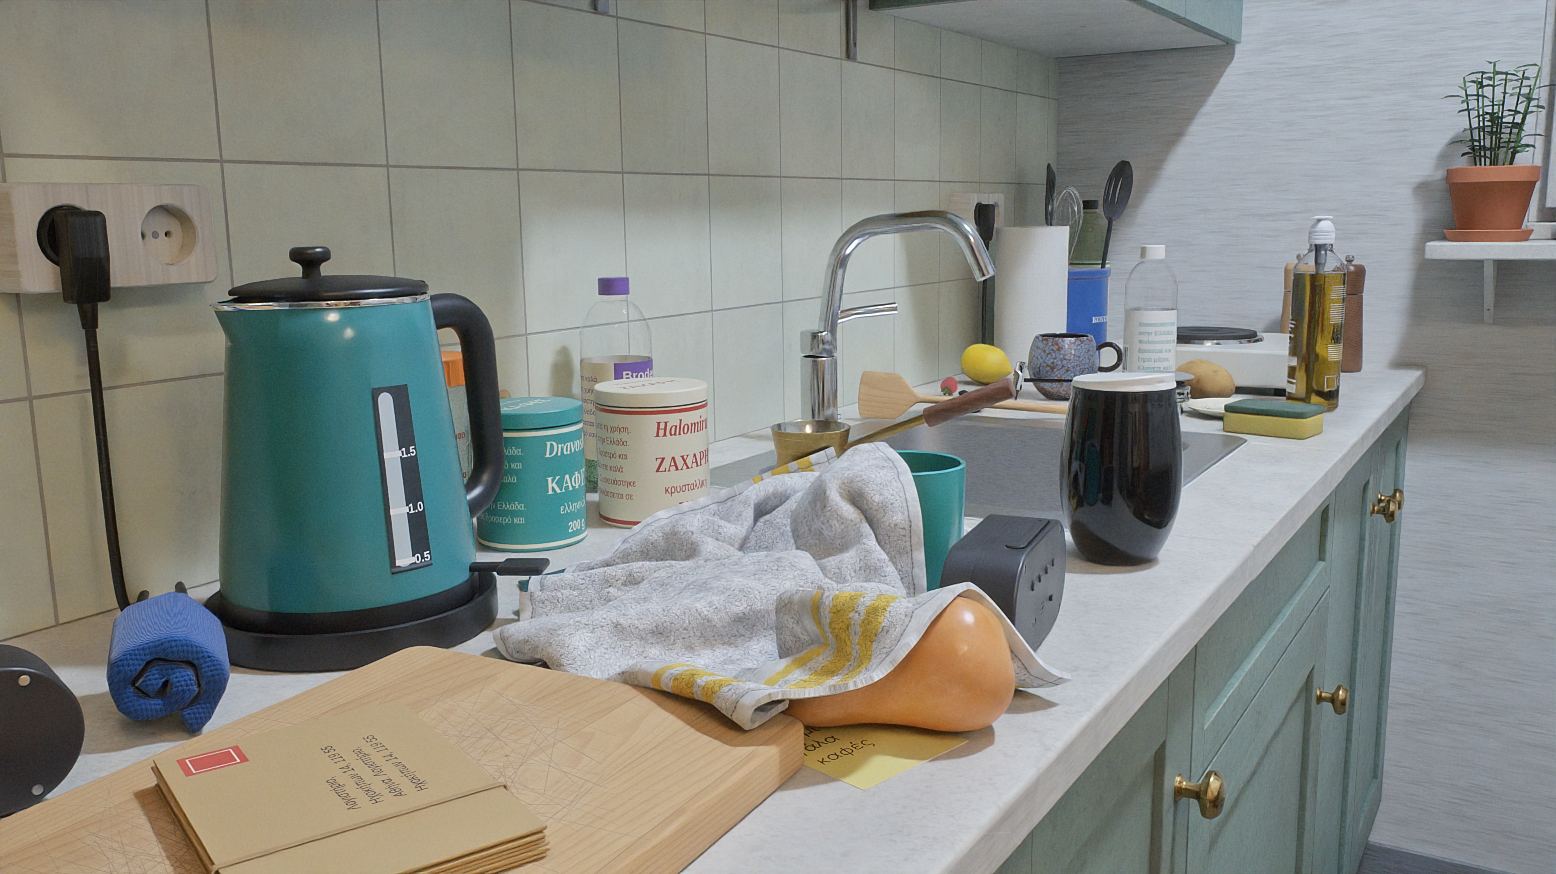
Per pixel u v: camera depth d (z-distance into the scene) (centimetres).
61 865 47.4
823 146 160.3
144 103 84.9
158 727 65.8
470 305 86.9
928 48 183.0
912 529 78.1
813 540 81.9
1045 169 226.2
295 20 94.1
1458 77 195.1
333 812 48.3
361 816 47.9
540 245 118.2
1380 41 200.0
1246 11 209.7
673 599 75.2
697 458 106.5
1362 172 204.3
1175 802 91.0
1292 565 128.7
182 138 87.4
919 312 187.5
